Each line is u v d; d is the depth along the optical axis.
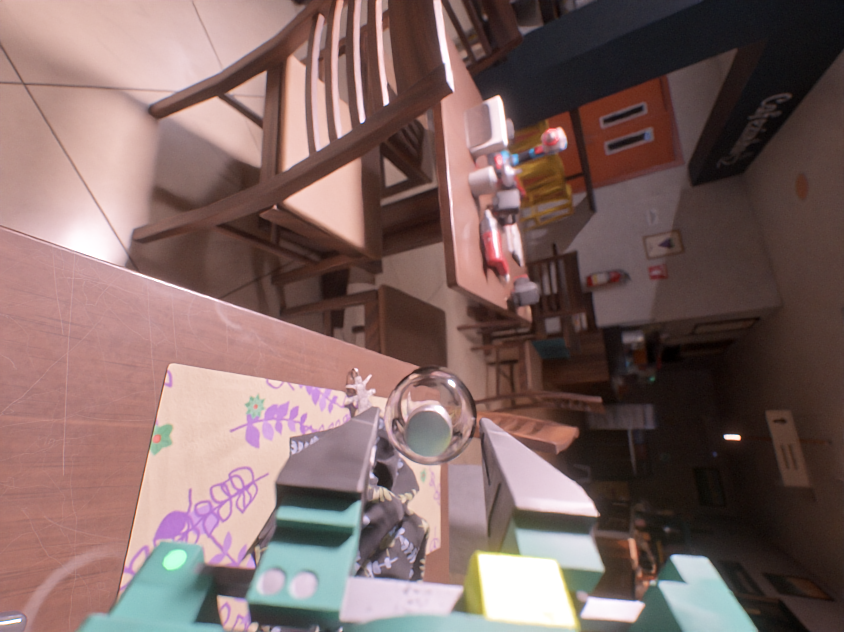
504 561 0.092
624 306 4.853
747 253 4.339
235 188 1.229
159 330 0.278
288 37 0.819
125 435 0.250
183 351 0.292
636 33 2.160
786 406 4.376
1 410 0.201
